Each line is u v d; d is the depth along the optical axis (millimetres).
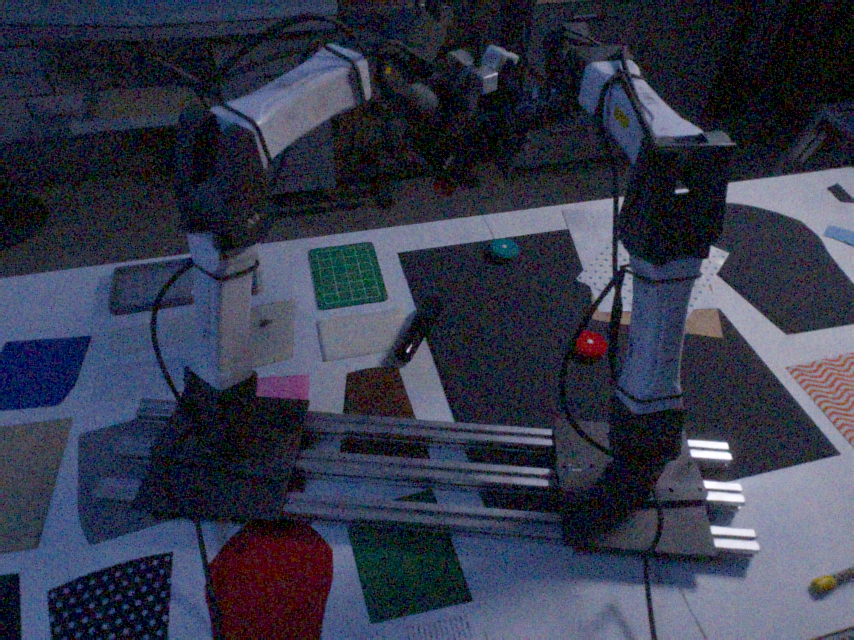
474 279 1198
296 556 803
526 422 963
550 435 910
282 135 651
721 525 851
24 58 2595
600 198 3006
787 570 809
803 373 1051
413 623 748
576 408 985
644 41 2722
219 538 817
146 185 2971
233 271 681
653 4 2611
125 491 826
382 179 2974
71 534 815
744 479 903
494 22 2481
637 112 633
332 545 815
